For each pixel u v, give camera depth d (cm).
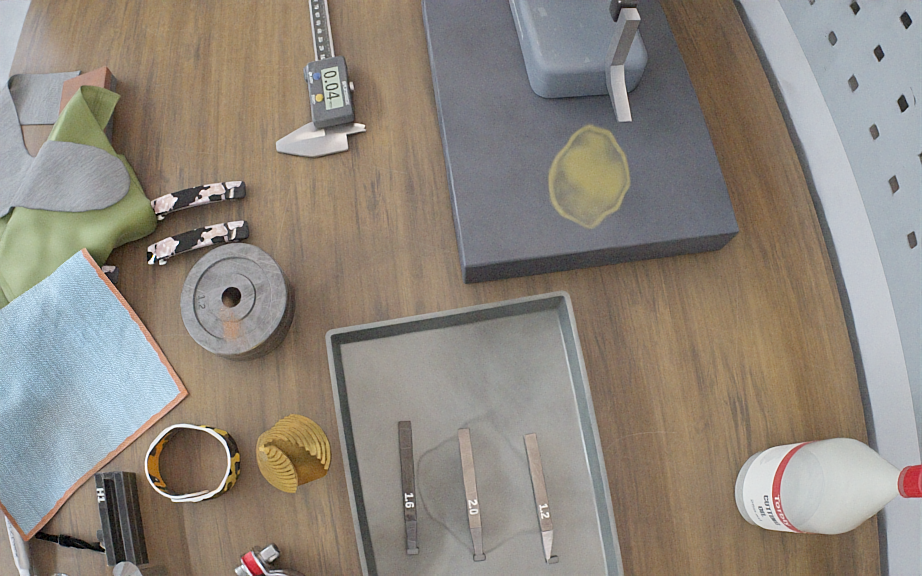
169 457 42.3
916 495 23.3
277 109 50.4
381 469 42.1
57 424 42.4
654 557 40.1
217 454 42.4
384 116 50.0
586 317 45.2
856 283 44.9
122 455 42.2
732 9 53.9
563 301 43.5
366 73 51.3
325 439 39.8
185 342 44.8
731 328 44.8
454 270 46.3
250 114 50.3
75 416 42.8
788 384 43.5
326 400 43.6
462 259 42.7
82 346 43.8
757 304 45.3
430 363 44.2
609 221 43.0
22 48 54.0
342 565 40.2
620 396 43.5
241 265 43.7
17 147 50.0
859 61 34.1
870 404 43.7
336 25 52.9
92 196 45.0
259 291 43.2
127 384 43.6
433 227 47.2
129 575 33.9
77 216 44.6
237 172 48.7
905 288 33.3
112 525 39.0
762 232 47.0
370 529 40.8
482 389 43.6
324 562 40.3
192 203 46.4
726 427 42.7
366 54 51.9
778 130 49.8
